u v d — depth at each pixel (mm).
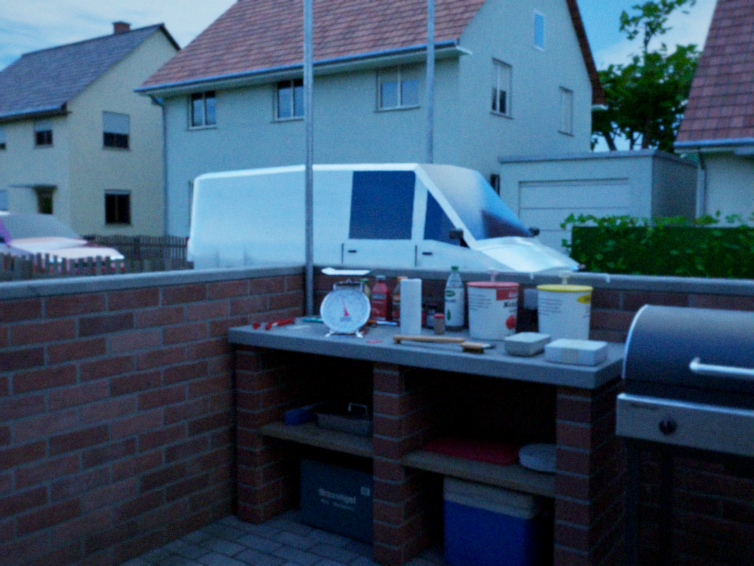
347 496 3091
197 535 3132
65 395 2641
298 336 3006
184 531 3124
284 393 3344
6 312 2451
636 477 2159
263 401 3232
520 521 2683
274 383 3286
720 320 2119
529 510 2671
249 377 3203
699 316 2166
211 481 3241
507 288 2895
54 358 2600
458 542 2836
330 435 3090
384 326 3300
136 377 2889
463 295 3145
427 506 2991
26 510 2540
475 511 2784
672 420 2015
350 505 3085
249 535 3135
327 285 3661
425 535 2987
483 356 2566
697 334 2091
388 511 2832
